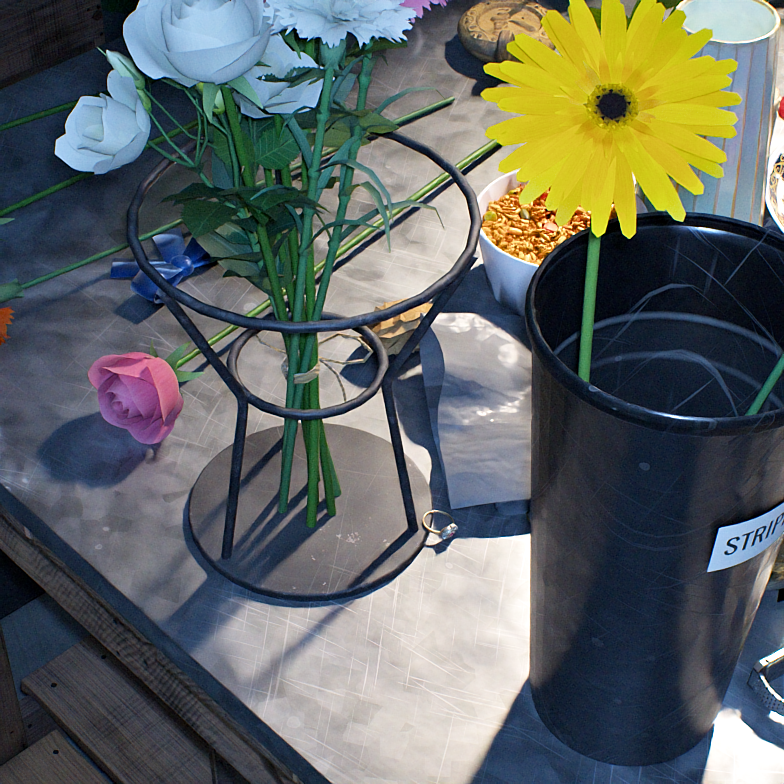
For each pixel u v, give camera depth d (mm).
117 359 1181
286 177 947
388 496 1135
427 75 1488
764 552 875
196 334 956
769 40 1174
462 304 1280
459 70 1493
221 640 1060
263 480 1143
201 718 1217
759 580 898
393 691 1035
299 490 1136
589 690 952
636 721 961
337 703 1028
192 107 1450
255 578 1086
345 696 1032
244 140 938
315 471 1087
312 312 1021
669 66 656
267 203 876
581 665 941
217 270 1304
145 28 834
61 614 2211
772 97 1217
